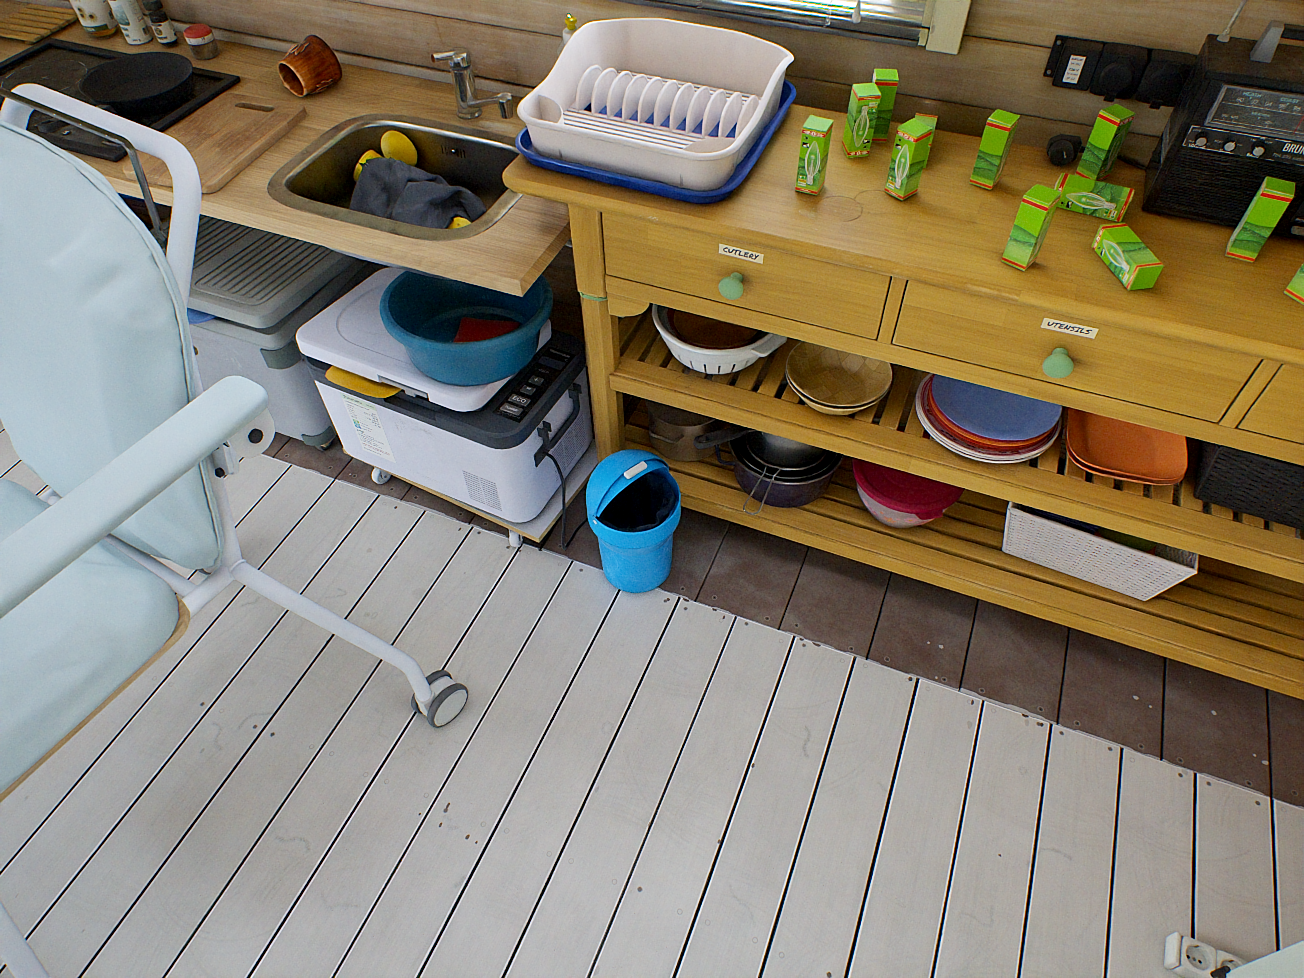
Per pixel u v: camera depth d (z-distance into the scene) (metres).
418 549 2.055
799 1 1.524
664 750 1.727
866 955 1.486
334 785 1.691
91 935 1.524
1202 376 1.229
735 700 1.794
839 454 1.890
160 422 1.095
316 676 1.843
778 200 1.374
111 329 1.001
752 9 1.523
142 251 0.964
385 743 1.745
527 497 1.900
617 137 1.339
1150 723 1.748
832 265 1.333
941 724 1.754
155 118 1.837
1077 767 1.692
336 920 1.534
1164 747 1.716
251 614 1.945
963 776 1.684
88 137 1.788
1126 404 1.310
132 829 1.642
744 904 1.541
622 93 1.528
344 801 1.670
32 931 1.533
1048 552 1.736
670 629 1.905
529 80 1.852
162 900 1.559
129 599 1.191
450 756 1.725
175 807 1.668
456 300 1.873
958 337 1.340
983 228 1.316
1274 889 1.551
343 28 1.940
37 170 0.969
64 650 1.136
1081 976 1.461
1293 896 1.537
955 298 1.292
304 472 2.217
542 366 1.857
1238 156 1.230
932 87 1.543
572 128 1.359
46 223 0.970
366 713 1.787
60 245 0.977
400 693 1.815
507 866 1.589
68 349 1.059
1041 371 1.326
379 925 1.528
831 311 1.397
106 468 0.979
